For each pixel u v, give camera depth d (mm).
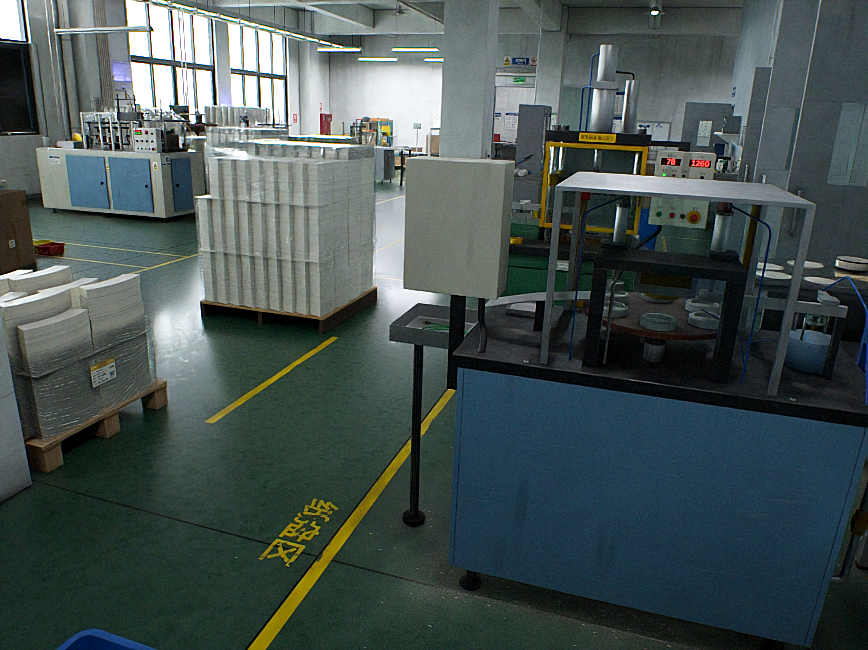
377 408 3503
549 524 1968
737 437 1714
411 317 2372
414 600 2107
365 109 20639
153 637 1905
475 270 1894
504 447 1940
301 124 19327
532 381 1852
